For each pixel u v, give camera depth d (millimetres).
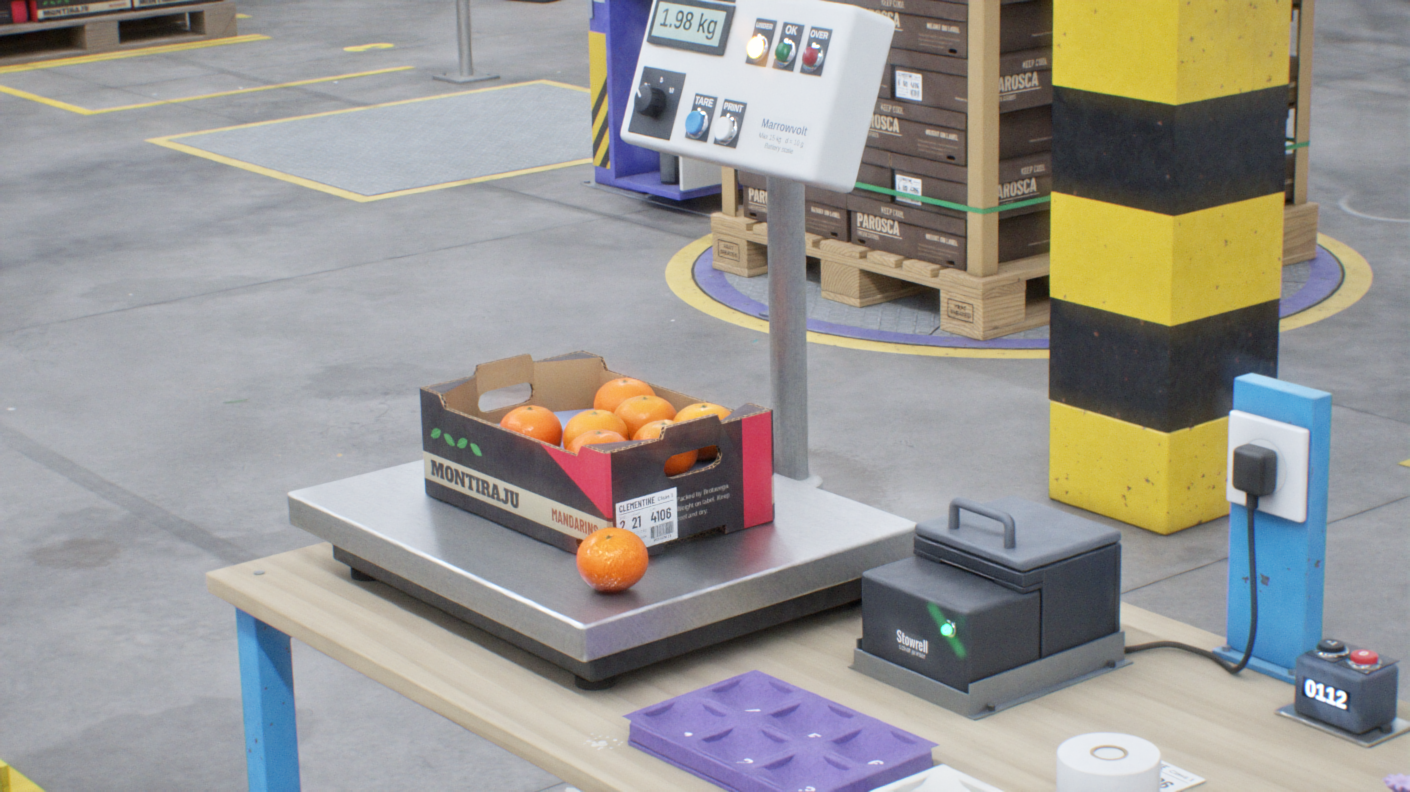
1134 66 4852
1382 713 2298
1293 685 2405
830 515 2616
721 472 2546
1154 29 4798
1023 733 2318
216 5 11097
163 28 11446
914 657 2399
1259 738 2296
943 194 6393
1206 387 5002
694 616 2426
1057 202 5067
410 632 2580
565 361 2760
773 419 2780
